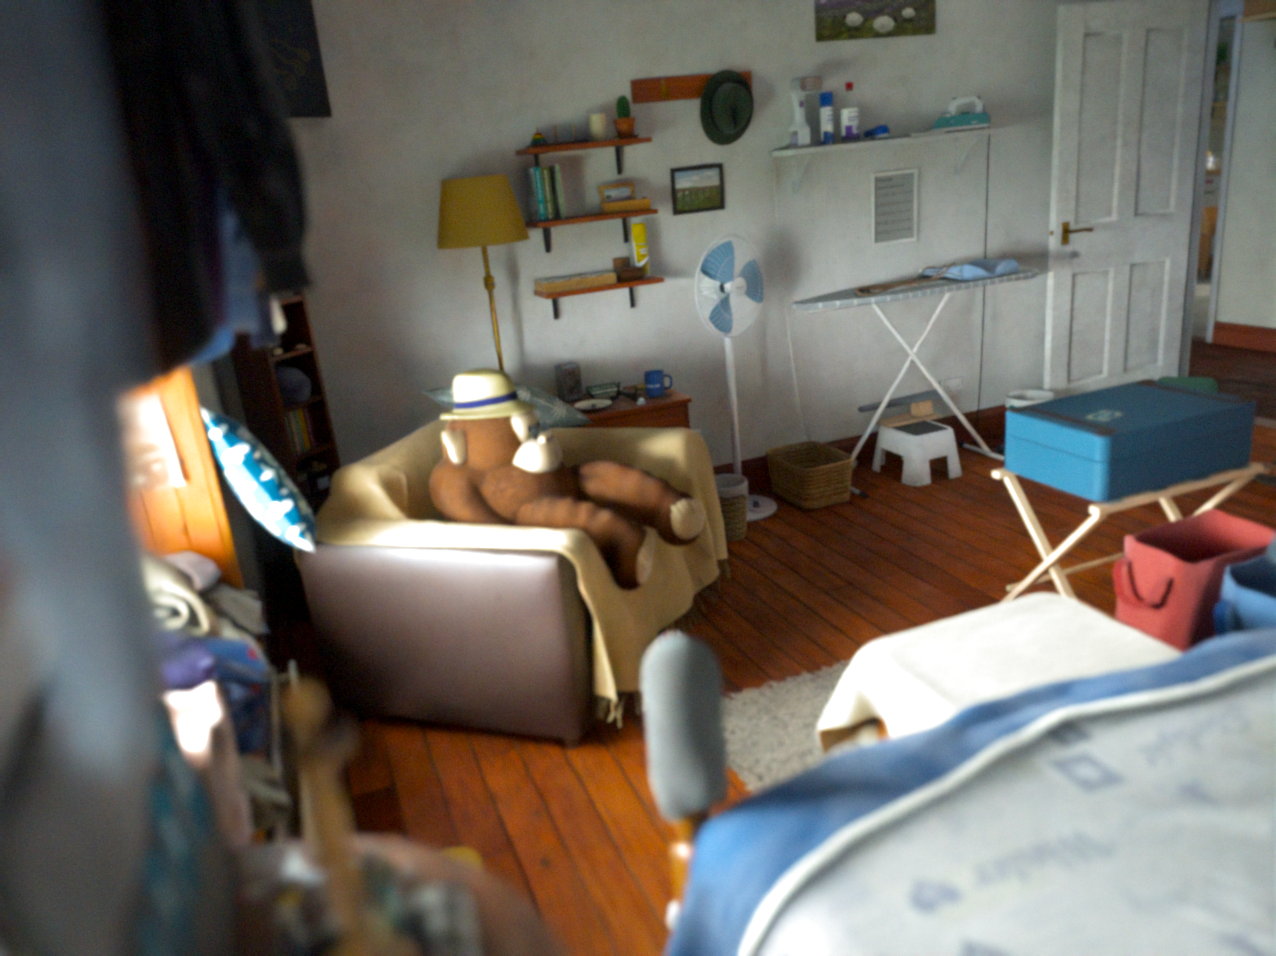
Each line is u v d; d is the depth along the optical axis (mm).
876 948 1193
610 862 2199
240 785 1713
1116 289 4793
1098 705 1613
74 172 354
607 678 2539
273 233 1272
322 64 3407
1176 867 1277
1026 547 3616
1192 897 1229
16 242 329
